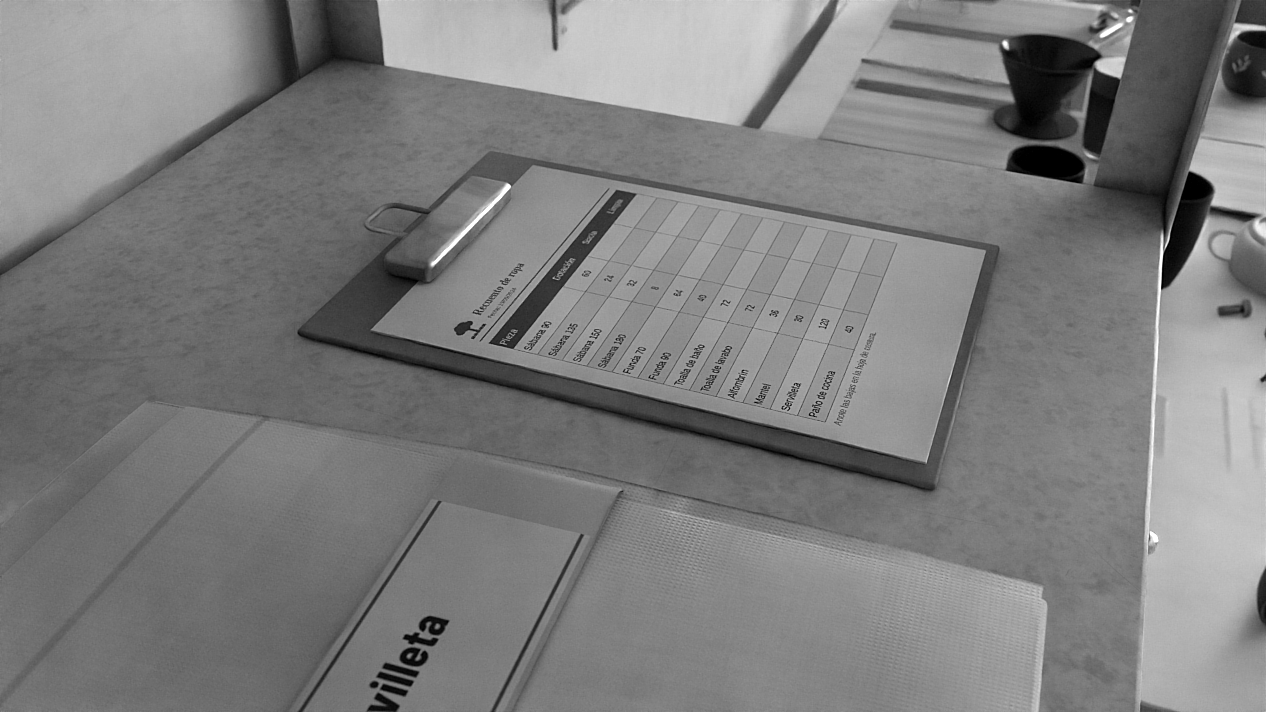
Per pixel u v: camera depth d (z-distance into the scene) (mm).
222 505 277
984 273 507
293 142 602
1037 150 1350
